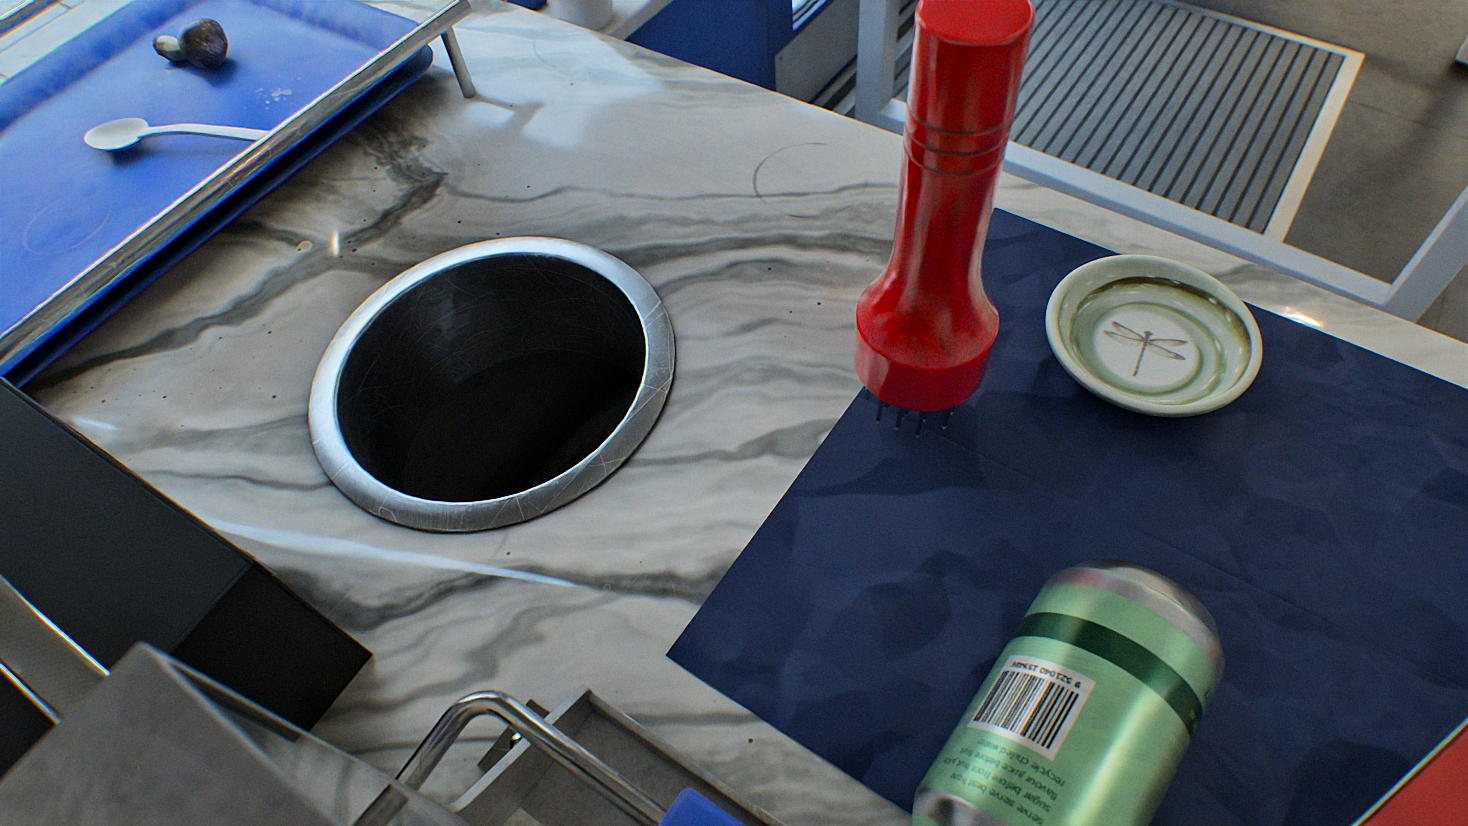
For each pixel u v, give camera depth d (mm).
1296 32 2020
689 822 241
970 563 371
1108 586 295
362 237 512
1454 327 1512
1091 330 424
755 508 393
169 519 299
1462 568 353
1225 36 2019
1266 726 325
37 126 582
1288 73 1929
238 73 595
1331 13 2056
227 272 504
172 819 132
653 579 377
